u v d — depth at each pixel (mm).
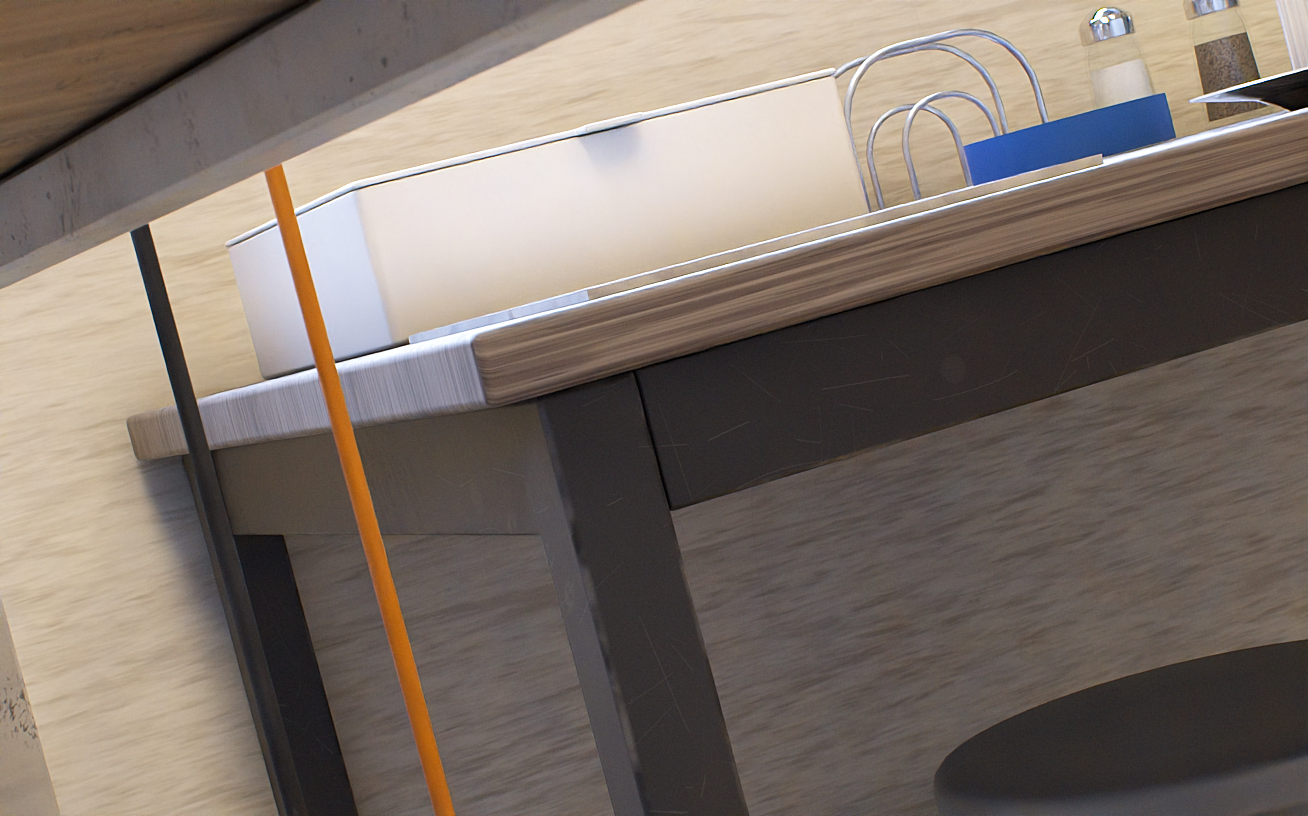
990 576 1633
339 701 1481
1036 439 1650
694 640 870
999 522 1637
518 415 877
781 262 870
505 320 981
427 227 1172
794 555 1586
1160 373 1685
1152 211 922
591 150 1205
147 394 1451
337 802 1414
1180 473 1686
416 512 1053
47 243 637
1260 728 1311
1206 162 931
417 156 1514
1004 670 1634
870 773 1597
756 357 892
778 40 1600
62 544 1431
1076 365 936
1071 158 1373
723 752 872
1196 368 1694
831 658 1592
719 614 1567
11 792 830
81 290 1441
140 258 732
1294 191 973
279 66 495
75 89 529
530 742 1521
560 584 882
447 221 1176
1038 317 932
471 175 1182
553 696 1527
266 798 1464
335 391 654
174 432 1314
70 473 1434
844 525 1599
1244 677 1438
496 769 1512
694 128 1226
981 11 1651
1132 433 1675
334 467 1157
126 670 1440
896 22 1629
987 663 1630
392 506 1085
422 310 1169
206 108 530
